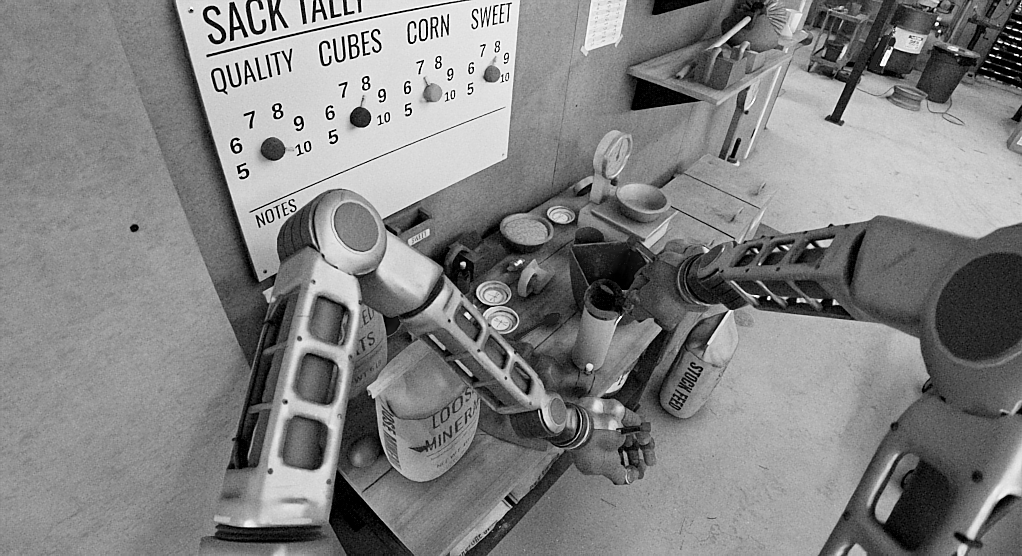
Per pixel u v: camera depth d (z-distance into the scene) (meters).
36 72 0.297
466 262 1.380
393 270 0.625
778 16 2.007
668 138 2.434
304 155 0.936
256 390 0.521
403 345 1.232
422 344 0.794
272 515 0.411
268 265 0.998
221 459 0.623
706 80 1.615
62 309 0.384
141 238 0.413
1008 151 4.953
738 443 2.046
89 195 0.362
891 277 0.325
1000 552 0.215
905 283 0.310
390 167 1.125
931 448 0.243
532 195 1.704
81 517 0.490
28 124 0.308
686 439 2.056
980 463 0.213
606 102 1.771
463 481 0.973
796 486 1.893
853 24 6.529
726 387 2.275
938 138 5.001
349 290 0.558
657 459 1.981
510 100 1.327
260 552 0.389
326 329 0.533
